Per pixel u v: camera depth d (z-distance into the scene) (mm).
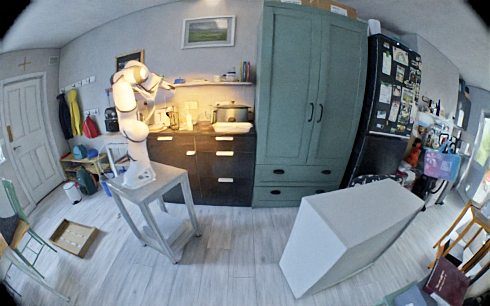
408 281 685
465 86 1096
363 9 943
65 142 1777
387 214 610
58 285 413
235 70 1568
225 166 1447
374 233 516
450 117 1305
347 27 868
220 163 1433
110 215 1391
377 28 835
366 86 1153
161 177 931
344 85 1128
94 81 1446
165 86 1195
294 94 1177
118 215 1418
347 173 1538
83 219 1222
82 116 1669
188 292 822
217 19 1262
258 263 1108
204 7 1175
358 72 1065
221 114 1486
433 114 1292
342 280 891
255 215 1638
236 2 1161
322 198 757
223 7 1190
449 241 686
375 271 899
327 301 749
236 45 1432
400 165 1443
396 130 1176
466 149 1400
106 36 1171
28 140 987
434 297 178
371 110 1142
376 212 633
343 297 752
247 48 1452
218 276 980
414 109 1066
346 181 1548
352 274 908
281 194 1627
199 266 1046
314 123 1280
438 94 1244
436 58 981
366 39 901
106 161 2039
